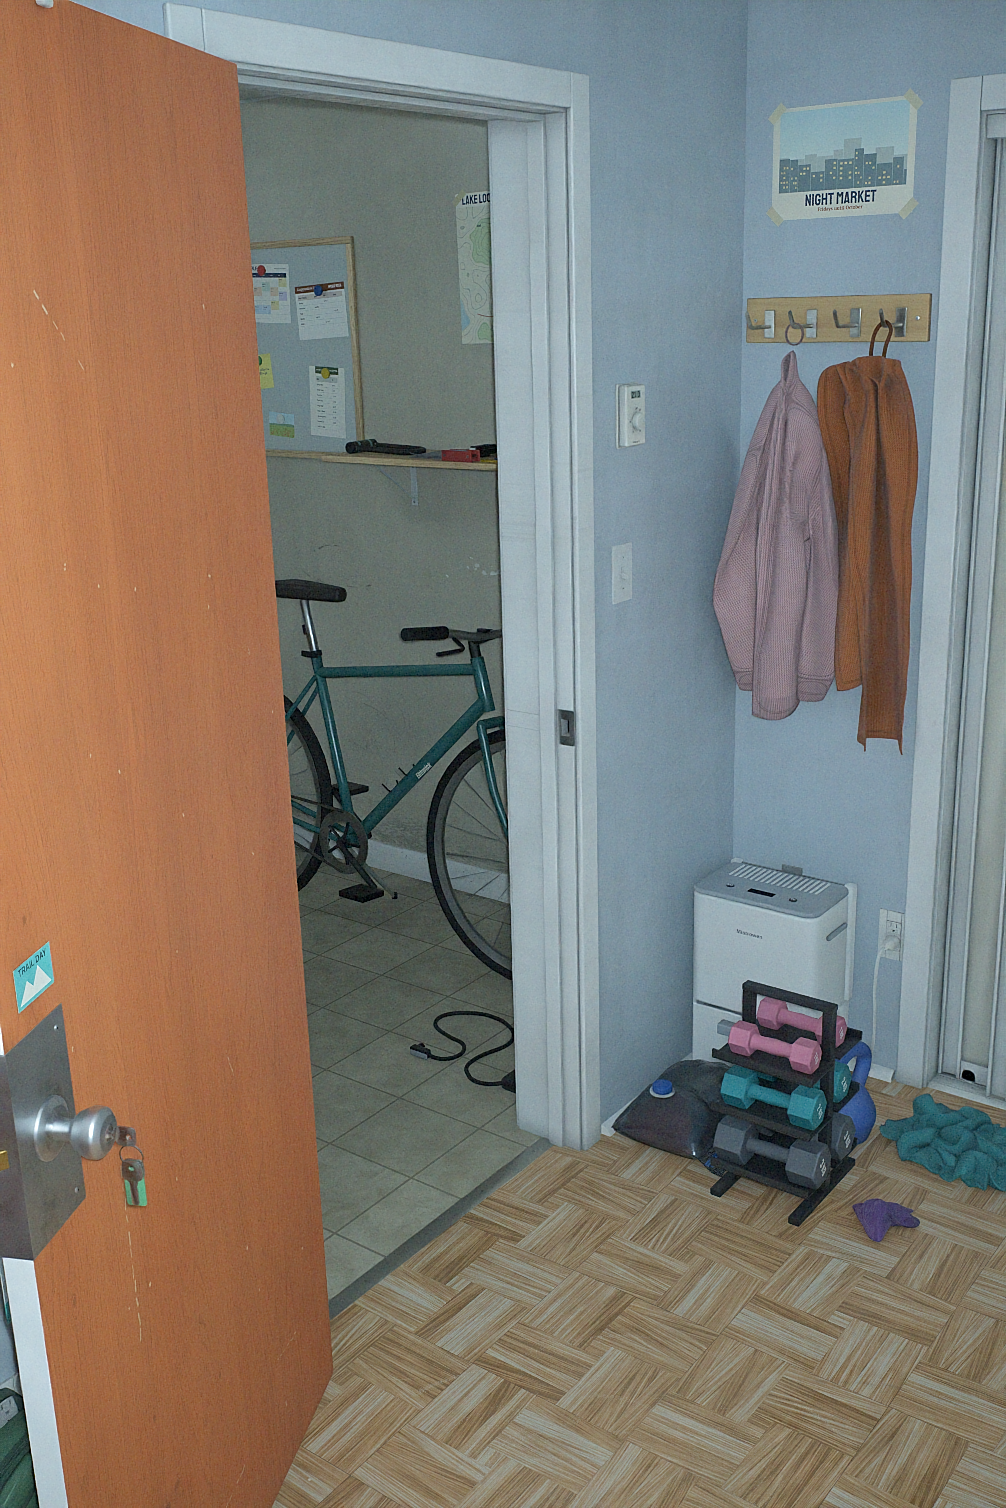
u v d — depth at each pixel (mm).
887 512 2914
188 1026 1843
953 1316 2582
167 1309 1810
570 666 2813
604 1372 2473
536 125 2553
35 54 1415
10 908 1422
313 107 4118
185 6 1859
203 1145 1902
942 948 3263
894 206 2875
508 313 2698
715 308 3031
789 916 3109
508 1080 3355
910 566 2915
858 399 2878
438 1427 2364
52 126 1451
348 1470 2282
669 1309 2622
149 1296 1758
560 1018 3043
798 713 3279
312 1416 2373
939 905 3204
